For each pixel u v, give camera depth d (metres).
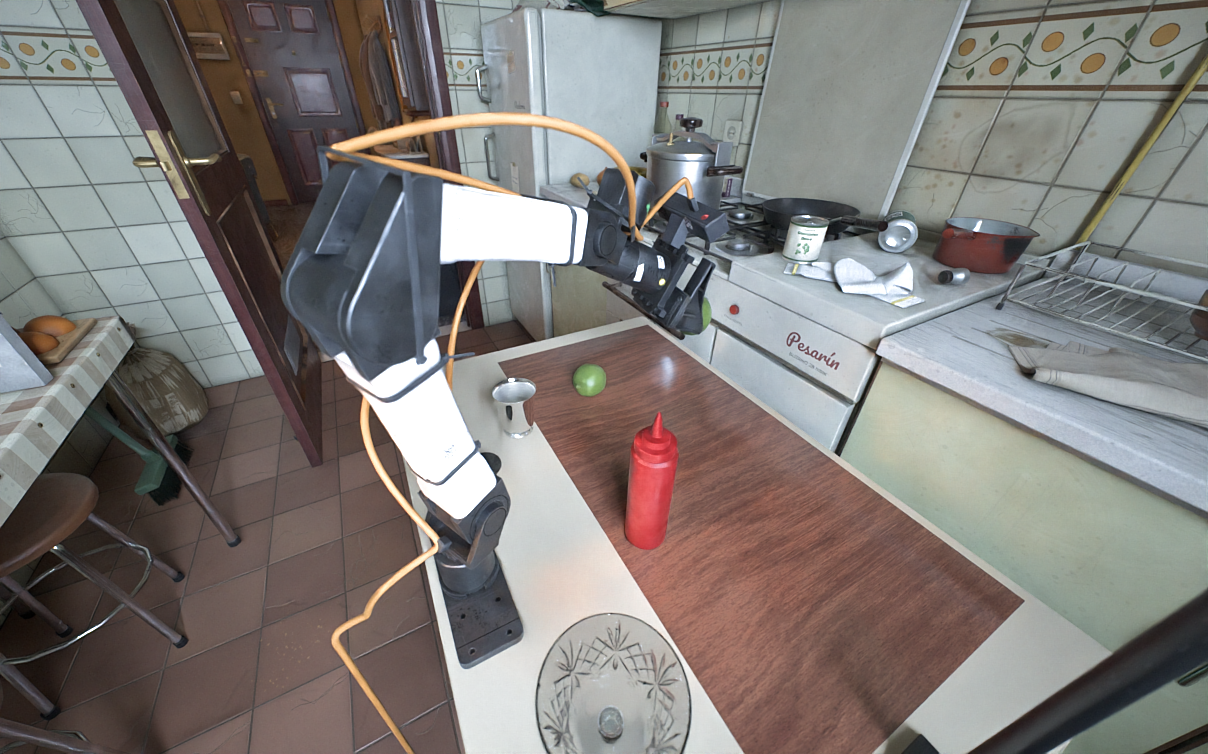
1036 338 0.676
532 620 0.478
